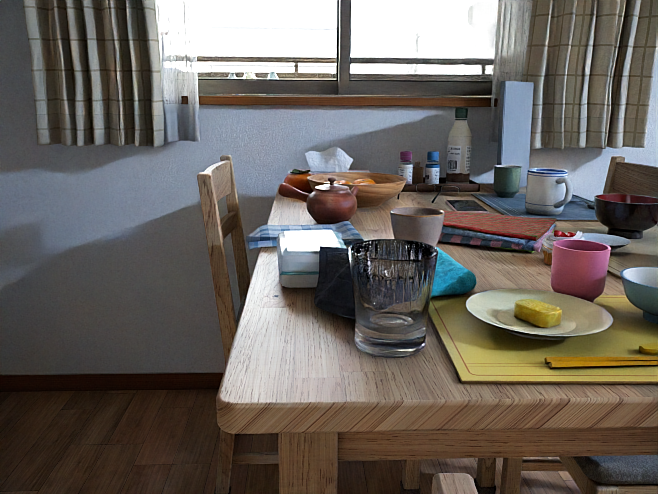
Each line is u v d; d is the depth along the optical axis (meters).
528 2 1.805
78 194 1.909
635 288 0.673
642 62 1.776
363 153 1.917
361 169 1.929
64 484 1.560
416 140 1.914
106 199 1.916
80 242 1.945
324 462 0.578
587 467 0.920
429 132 1.910
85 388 2.057
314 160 1.752
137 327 2.022
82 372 2.051
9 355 2.026
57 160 1.881
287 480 0.581
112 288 1.986
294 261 0.797
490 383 0.543
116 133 1.758
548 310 0.654
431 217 0.964
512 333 0.651
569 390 0.533
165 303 2.006
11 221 1.920
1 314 1.991
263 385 0.538
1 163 1.876
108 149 1.880
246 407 0.505
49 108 1.750
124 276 1.978
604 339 0.638
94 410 1.932
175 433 1.802
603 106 1.784
